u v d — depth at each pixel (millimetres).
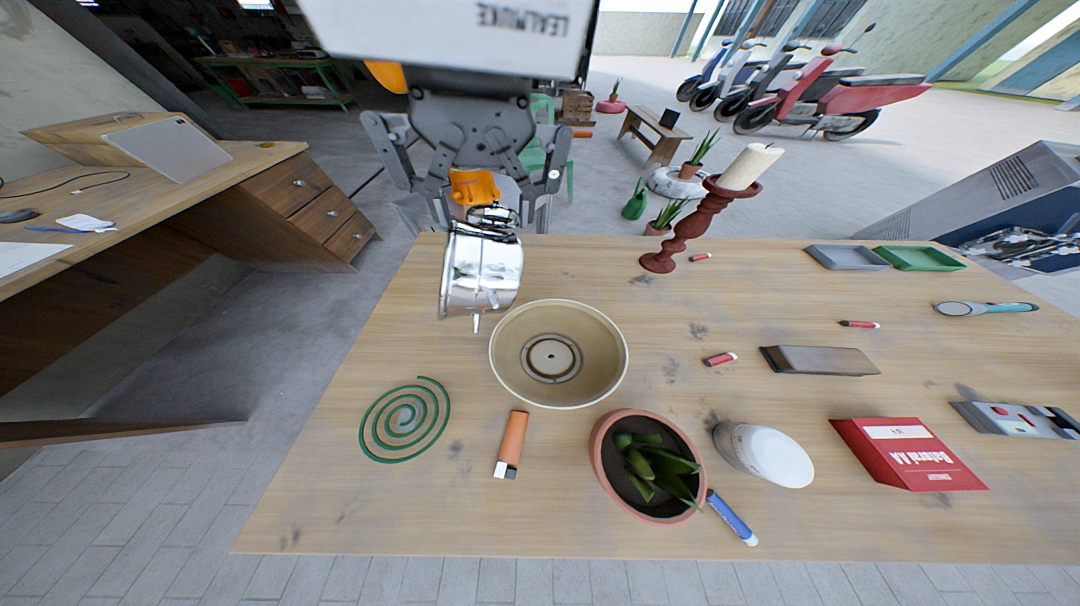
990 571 653
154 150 680
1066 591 631
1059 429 284
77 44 844
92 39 840
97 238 543
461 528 230
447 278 144
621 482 213
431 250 518
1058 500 250
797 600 615
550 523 233
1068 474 265
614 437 231
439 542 223
